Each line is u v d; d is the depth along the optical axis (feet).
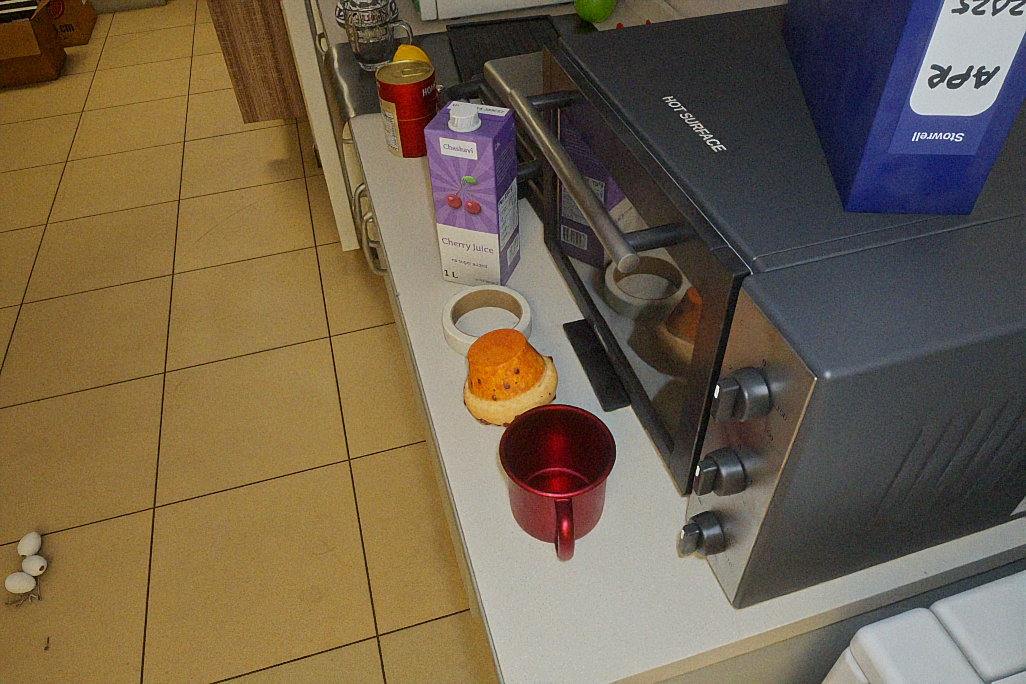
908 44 1.222
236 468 5.778
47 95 10.954
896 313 1.242
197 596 4.997
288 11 5.737
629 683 1.703
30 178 9.174
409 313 2.607
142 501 5.578
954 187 1.400
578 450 2.013
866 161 1.378
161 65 11.610
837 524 1.536
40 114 10.492
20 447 5.999
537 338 2.492
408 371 5.875
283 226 8.202
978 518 1.763
